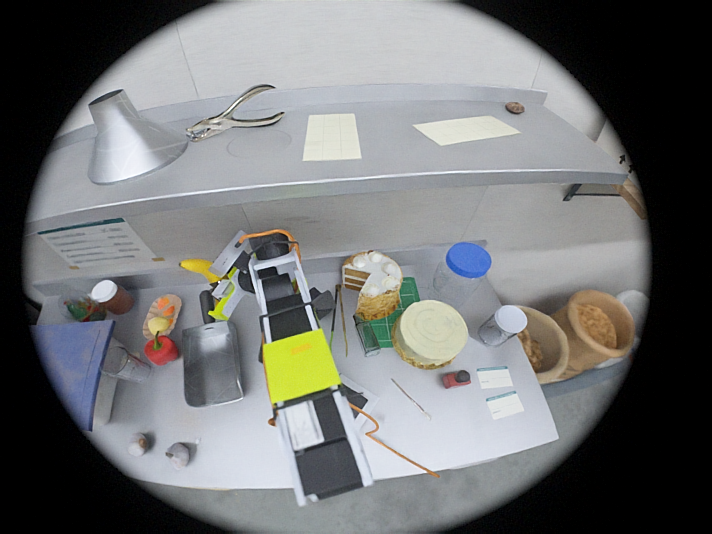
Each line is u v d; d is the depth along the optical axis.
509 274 1.049
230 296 0.474
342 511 1.080
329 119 0.399
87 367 0.567
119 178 0.309
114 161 0.304
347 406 0.240
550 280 1.142
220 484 0.511
